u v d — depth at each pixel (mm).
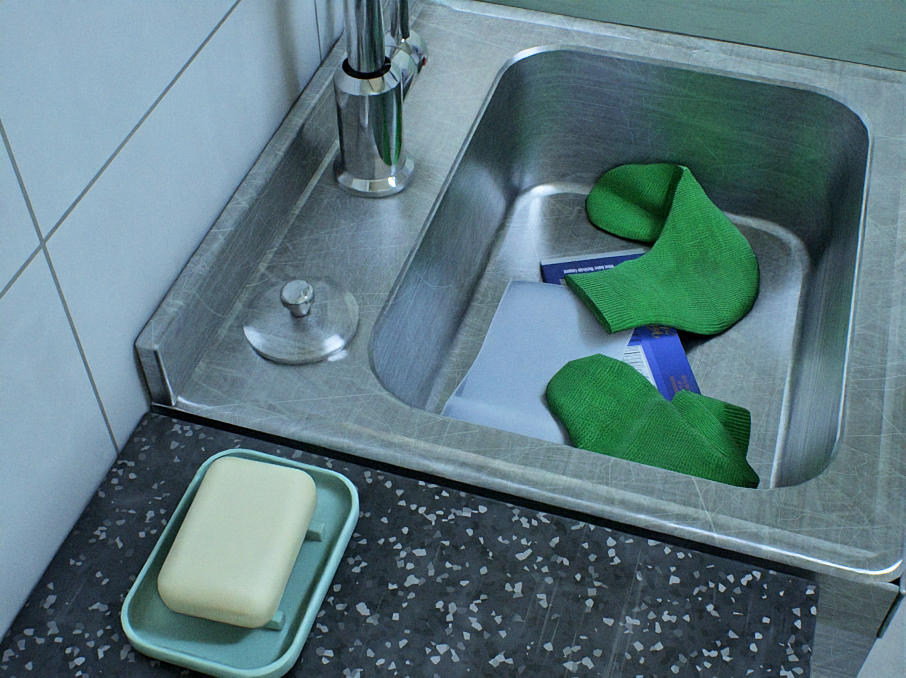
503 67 848
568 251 892
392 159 739
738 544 571
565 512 591
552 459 607
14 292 490
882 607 568
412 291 723
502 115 863
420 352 757
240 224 665
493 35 874
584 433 740
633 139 900
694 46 863
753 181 892
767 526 579
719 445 738
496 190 879
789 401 789
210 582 513
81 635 539
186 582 514
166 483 597
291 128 720
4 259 478
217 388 640
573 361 792
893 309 680
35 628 541
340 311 669
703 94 858
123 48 531
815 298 823
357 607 549
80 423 568
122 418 609
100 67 516
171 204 610
